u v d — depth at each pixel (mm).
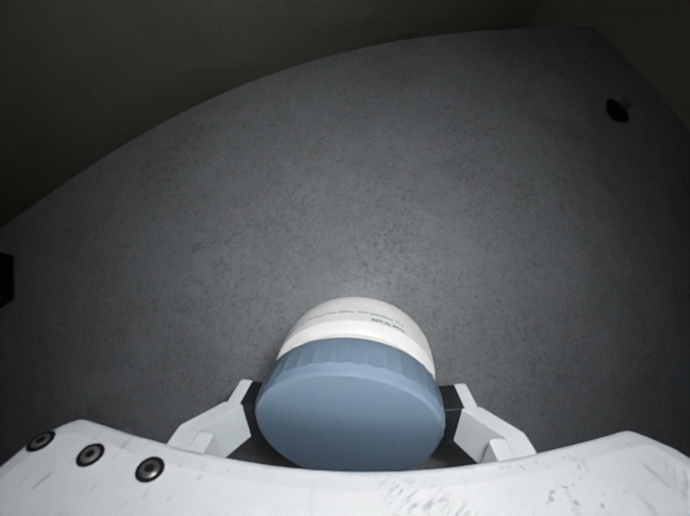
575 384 208
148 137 271
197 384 203
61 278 222
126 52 294
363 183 256
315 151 264
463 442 87
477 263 238
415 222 246
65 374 195
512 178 264
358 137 270
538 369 212
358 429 75
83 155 394
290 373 71
